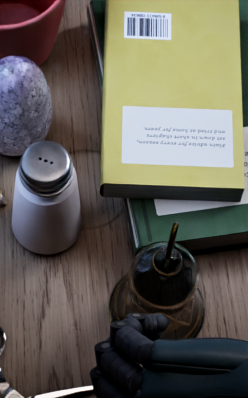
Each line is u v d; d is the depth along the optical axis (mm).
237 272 900
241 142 886
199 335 875
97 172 934
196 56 920
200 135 887
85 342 868
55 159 813
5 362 858
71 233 881
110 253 902
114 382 711
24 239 883
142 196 884
